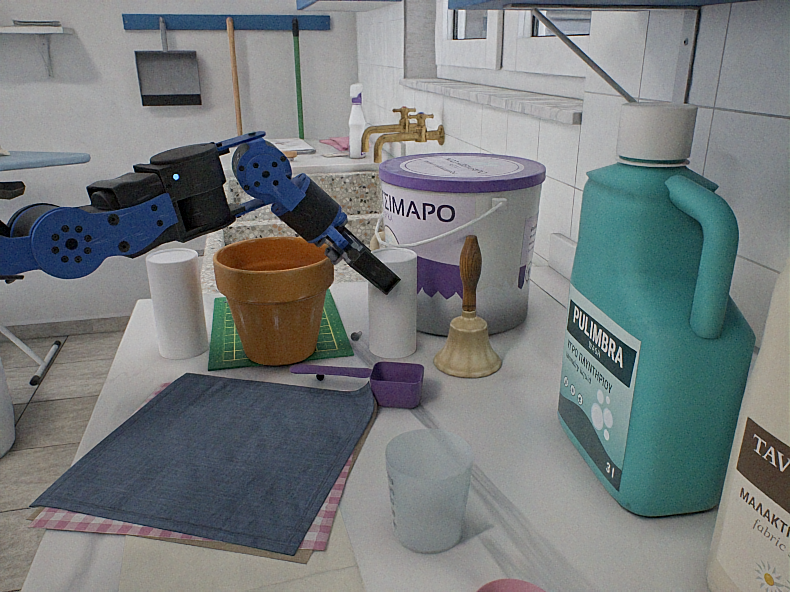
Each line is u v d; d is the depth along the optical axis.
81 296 2.987
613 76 0.914
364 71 2.750
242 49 2.777
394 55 2.194
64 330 3.016
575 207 1.054
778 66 0.632
